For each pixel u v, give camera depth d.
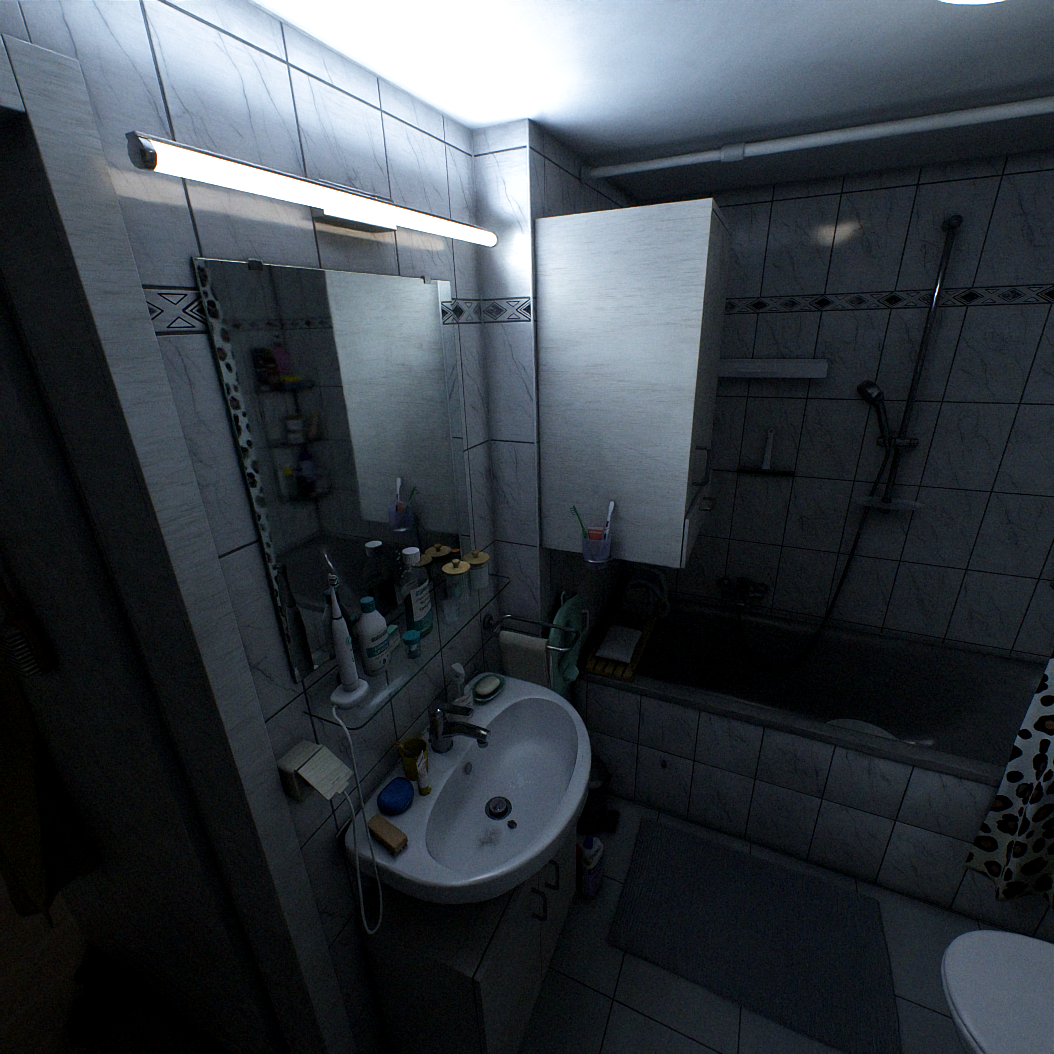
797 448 2.006
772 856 1.856
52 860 1.220
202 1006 1.331
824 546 2.091
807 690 2.238
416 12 0.719
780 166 1.540
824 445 1.964
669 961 1.559
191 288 0.663
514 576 1.560
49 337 0.604
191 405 0.681
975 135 1.321
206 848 0.977
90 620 0.787
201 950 1.160
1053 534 1.769
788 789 1.765
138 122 0.586
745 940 1.604
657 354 1.186
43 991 1.544
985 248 1.593
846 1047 1.364
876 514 1.972
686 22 0.766
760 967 1.537
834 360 1.855
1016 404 1.691
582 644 2.050
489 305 1.292
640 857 1.862
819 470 2.001
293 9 0.702
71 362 0.603
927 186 1.597
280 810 0.891
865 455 1.919
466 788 1.264
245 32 0.681
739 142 1.247
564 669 1.790
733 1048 1.374
